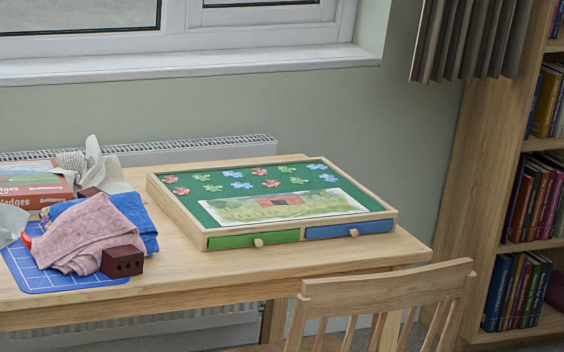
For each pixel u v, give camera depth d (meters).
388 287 2.053
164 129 3.120
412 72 3.036
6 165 2.701
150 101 3.065
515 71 3.077
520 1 3.014
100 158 2.693
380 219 2.548
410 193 3.508
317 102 3.240
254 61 3.154
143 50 3.180
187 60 3.135
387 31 3.203
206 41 3.230
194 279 2.315
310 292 2.013
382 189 3.465
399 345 2.177
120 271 2.283
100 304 2.316
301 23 3.313
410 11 3.196
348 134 3.327
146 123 3.093
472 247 3.414
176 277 2.313
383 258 2.451
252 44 3.282
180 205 2.535
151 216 2.597
